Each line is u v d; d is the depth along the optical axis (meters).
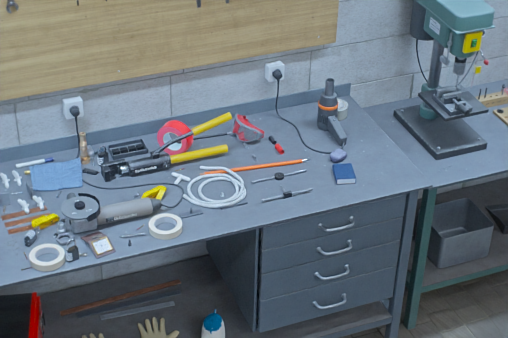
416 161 3.922
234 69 3.898
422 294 4.464
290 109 4.073
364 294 3.926
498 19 4.279
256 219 3.461
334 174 3.681
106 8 3.502
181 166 3.718
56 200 3.527
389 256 3.859
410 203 3.725
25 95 3.569
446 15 3.707
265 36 3.823
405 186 3.644
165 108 3.874
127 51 3.629
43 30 3.457
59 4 3.426
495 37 4.330
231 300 4.110
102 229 3.397
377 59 4.146
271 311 3.774
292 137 3.899
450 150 3.930
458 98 3.903
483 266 4.263
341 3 3.921
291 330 3.973
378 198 3.587
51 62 3.536
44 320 3.885
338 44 4.026
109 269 4.215
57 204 3.508
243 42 3.800
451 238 4.159
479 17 3.660
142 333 3.927
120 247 3.319
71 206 3.353
